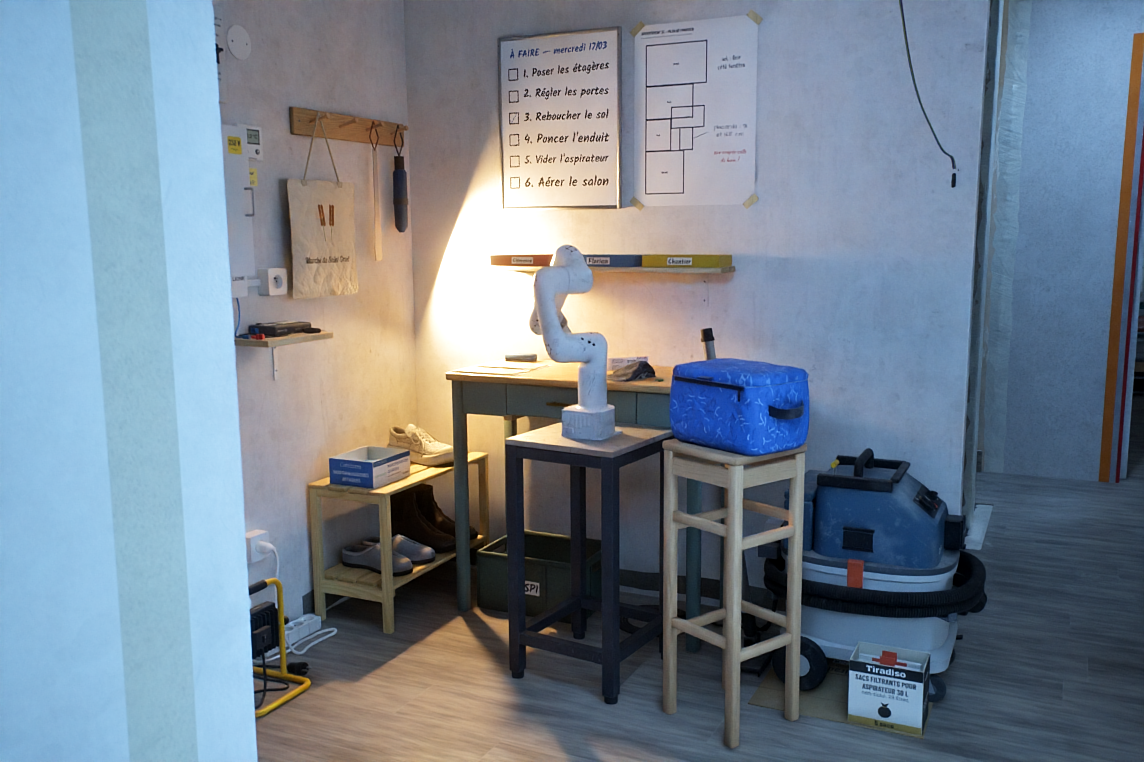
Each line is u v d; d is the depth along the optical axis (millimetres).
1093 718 2655
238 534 1200
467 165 3609
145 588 1083
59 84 959
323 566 3326
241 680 1220
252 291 3036
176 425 1107
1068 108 4923
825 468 3213
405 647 3120
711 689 2820
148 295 1063
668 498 2587
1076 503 4690
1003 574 3741
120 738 1067
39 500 965
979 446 5306
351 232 3350
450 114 3610
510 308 3616
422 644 3142
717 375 2432
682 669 2949
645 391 2994
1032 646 3104
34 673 972
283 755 2491
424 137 3668
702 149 3237
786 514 2581
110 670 1050
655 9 3241
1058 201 4995
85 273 995
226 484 1178
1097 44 4838
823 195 3098
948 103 2916
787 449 2453
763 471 2460
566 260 2873
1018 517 4469
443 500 3856
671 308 3357
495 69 3510
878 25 2966
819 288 3142
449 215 3669
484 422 3729
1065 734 2572
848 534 2722
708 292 3295
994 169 5094
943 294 2992
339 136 3325
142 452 1068
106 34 1002
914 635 2707
